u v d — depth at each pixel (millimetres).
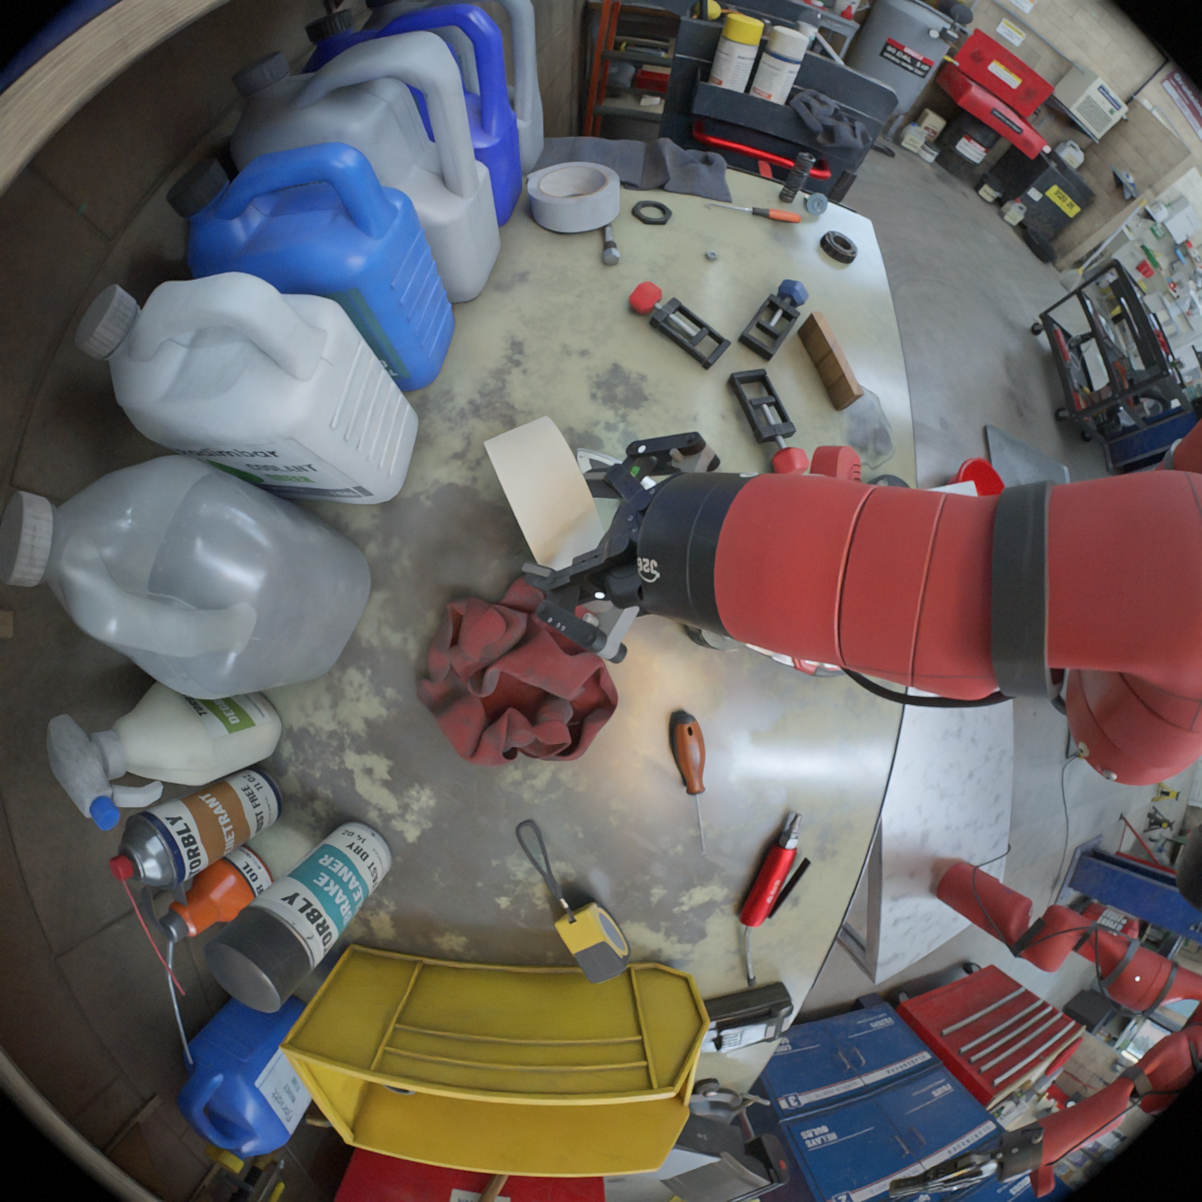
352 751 368
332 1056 179
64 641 184
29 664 145
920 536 106
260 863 338
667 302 401
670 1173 199
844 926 717
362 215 206
